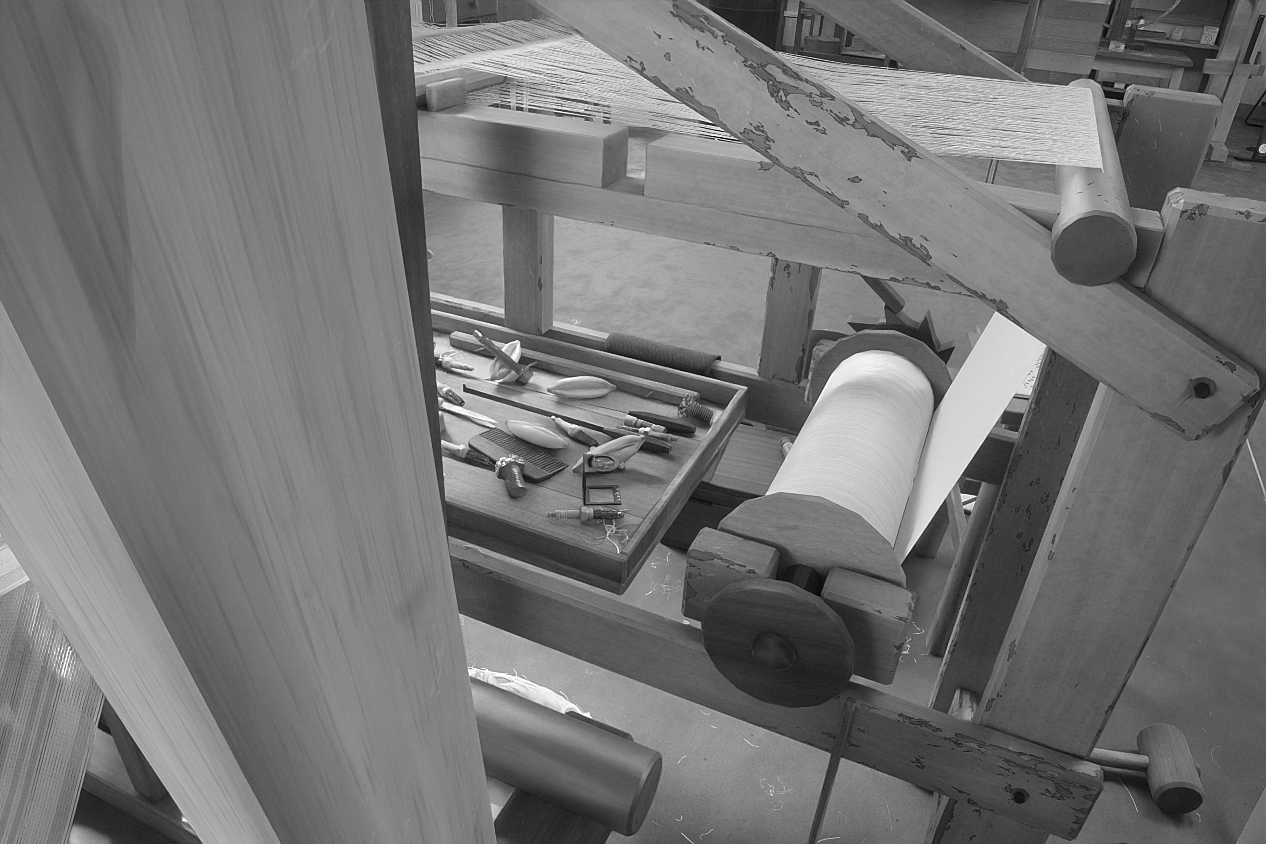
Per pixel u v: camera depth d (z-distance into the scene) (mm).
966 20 7010
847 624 668
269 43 75
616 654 757
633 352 1176
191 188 72
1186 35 6438
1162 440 507
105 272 66
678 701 1402
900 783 1286
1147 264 468
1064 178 534
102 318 67
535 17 986
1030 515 1014
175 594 85
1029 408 960
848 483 749
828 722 690
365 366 101
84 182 63
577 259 3096
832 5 890
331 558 106
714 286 2940
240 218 77
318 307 91
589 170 582
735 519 727
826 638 631
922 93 717
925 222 485
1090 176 504
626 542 857
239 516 89
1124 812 1256
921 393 938
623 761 429
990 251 478
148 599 85
